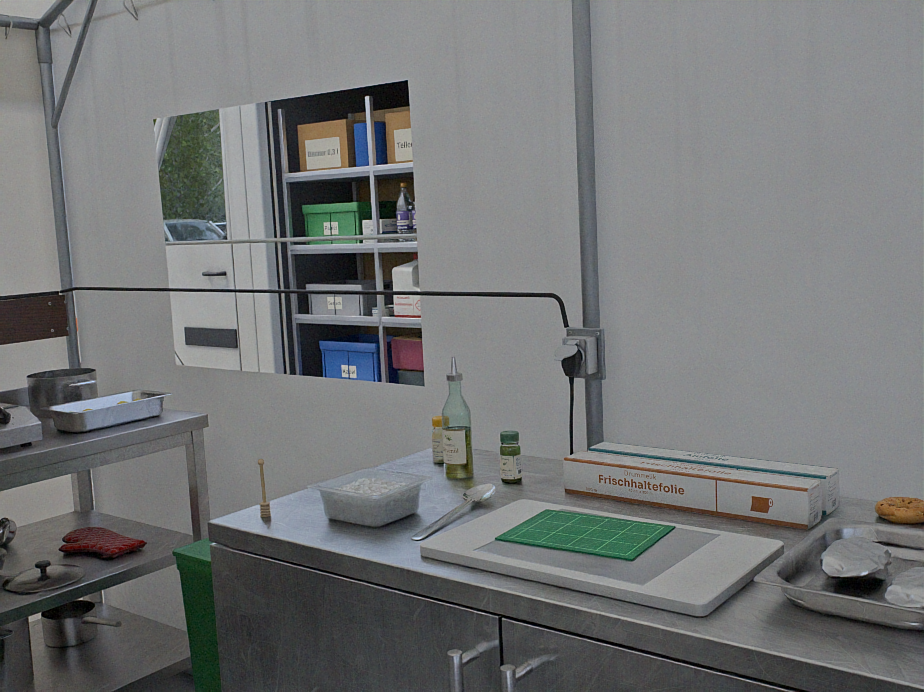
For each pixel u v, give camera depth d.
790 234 1.974
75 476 3.407
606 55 2.151
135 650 3.067
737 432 2.092
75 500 3.426
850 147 1.888
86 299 3.463
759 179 1.995
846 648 1.254
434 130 2.466
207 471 3.188
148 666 2.951
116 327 3.382
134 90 3.160
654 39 2.083
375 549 1.712
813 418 1.995
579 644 1.431
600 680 1.416
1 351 3.340
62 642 3.108
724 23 1.992
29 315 3.341
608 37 2.143
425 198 2.512
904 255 1.856
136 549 2.981
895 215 1.856
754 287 2.030
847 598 1.308
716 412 2.112
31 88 3.379
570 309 2.288
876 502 1.837
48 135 3.398
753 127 1.987
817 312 1.964
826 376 1.970
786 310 1.999
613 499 1.927
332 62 2.641
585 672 1.430
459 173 2.436
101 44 3.229
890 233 1.866
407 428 2.650
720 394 2.102
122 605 3.567
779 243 1.989
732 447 2.102
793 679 1.242
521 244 2.350
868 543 1.507
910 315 1.863
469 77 2.379
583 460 1.958
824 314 1.957
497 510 1.831
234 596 1.899
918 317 1.855
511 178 2.343
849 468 1.965
